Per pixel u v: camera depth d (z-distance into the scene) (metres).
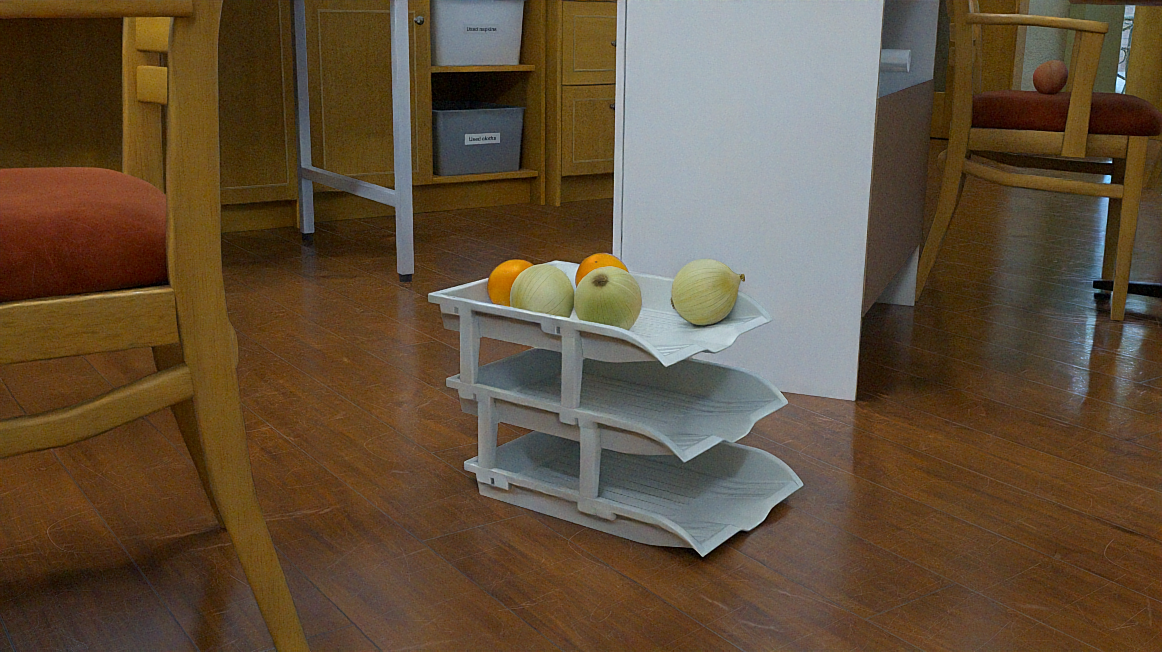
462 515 1.577
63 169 1.256
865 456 1.808
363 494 1.642
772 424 1.946
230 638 1.259
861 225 1.998
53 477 1.689
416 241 3.492
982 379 2.205
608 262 1.697
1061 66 2.793
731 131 2.048
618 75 2.105
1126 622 1.314
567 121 4.126
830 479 1.715
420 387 2.119
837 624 1.303
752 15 1.990
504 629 1.284
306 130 3.424
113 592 1.356
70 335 0.992
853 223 2.003
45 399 2.029
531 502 1.592
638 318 1.680
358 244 3.436
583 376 1.794
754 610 1.332
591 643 1.258
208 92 0.998
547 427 1.550
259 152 3.547
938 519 1.581
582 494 1.516
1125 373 2.253
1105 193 2.599
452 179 3.995
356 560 1.443
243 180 3.537
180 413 1.456
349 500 1.622
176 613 1.310
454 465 1.753
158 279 1.047
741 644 1.259
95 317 0.999
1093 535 1.537
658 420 1.602
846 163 1.985
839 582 1.401
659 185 2.120
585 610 1.328
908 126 2.321
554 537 1.514
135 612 1.311
